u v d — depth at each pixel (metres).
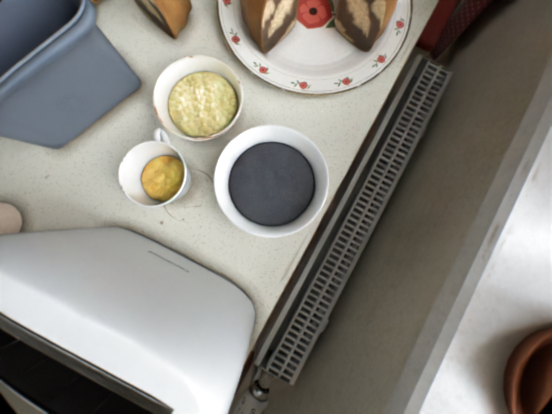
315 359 0.466
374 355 0.312
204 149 0.361
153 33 0.377
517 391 0.187
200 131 0.336
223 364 0.182
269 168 0.323
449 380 0.192
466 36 0.616
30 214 0.349
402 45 0.356
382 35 0.361
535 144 0.214
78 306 0.160
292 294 0.439
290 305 0.437
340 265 0.445
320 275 0.443
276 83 0.349
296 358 0.429
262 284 0.343
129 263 0.237
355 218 0.483
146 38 0.376
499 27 0.467
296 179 0.324
